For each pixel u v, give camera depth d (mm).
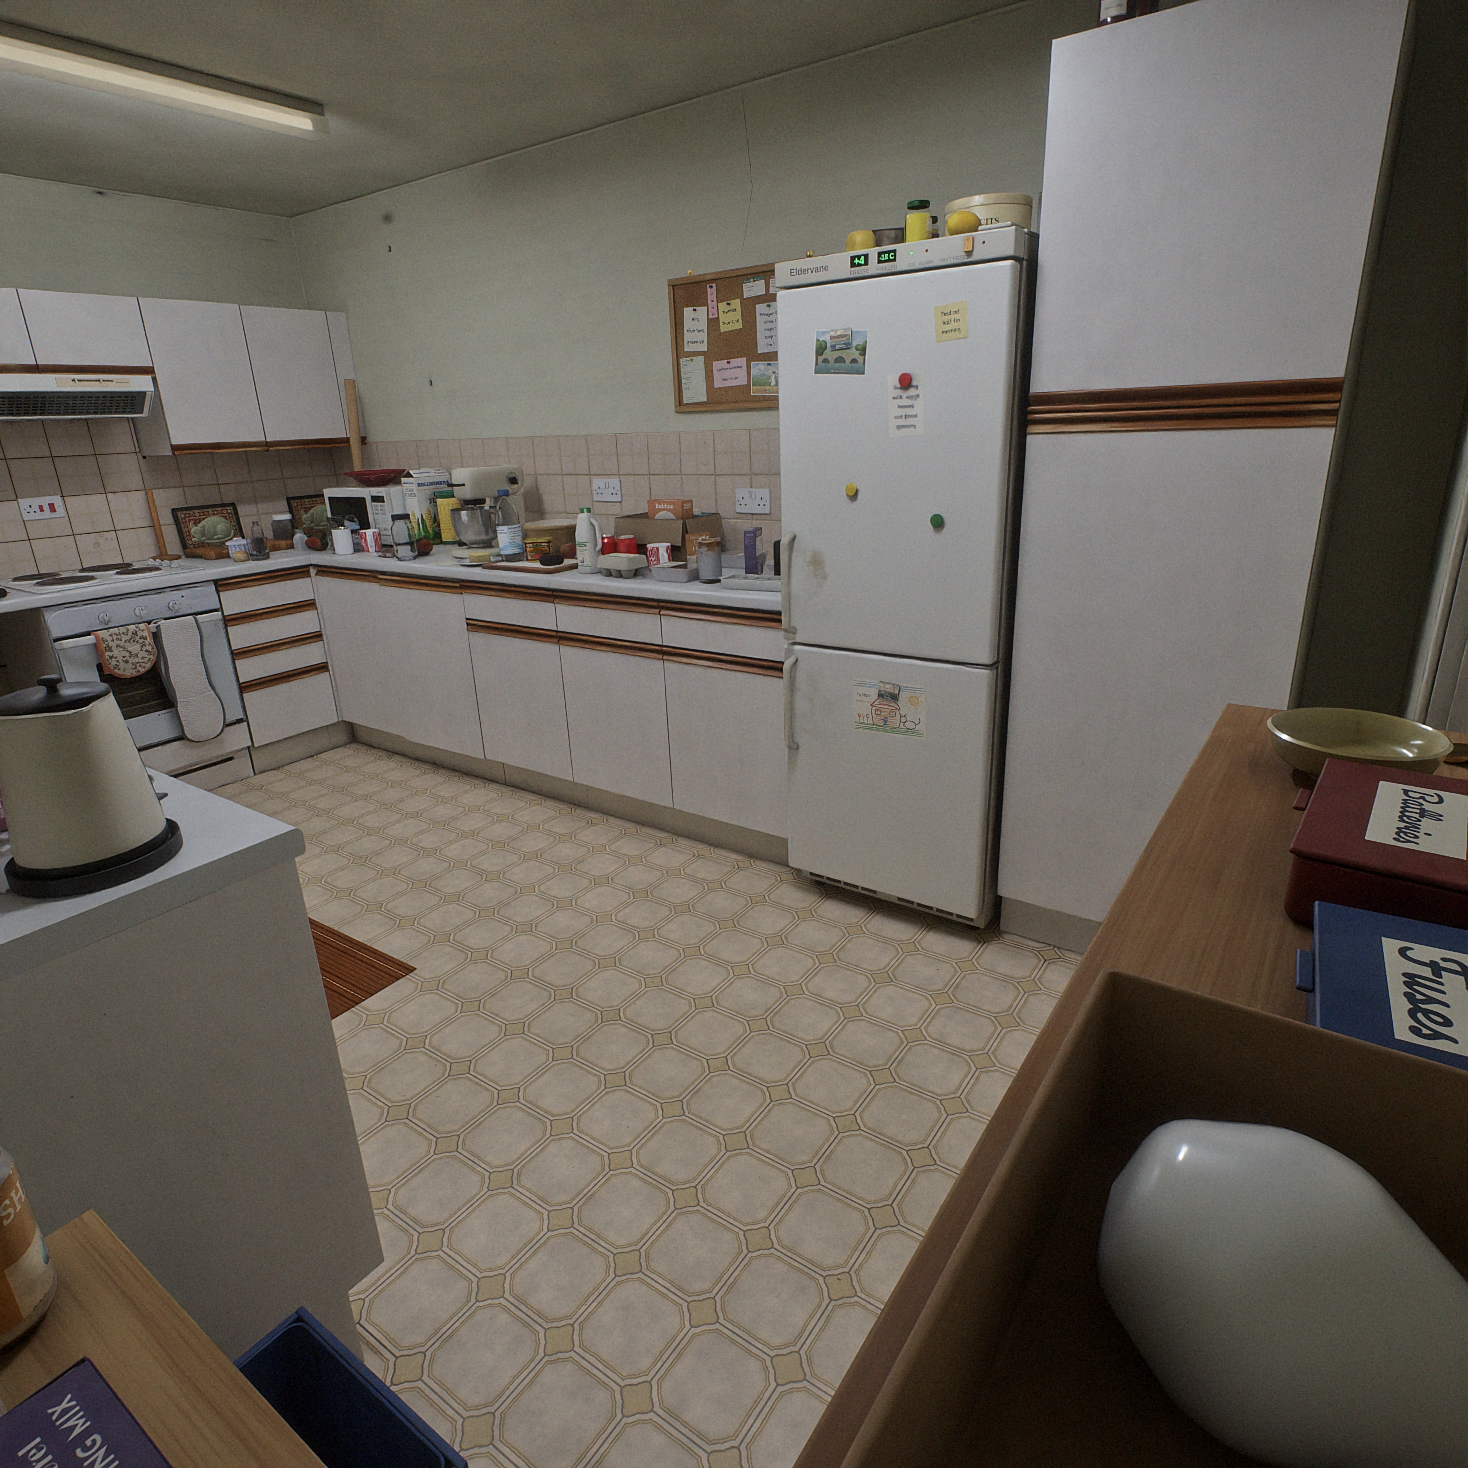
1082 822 2243
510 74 2616
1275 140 1649
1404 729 497
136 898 1039
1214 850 420
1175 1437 180
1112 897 2254
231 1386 500
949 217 1994
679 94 2834
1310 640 2283
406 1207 1707
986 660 2174
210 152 3210
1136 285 1842
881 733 2405
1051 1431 182
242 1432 477
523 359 3636
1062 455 2020
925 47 2453
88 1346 525
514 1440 1307
